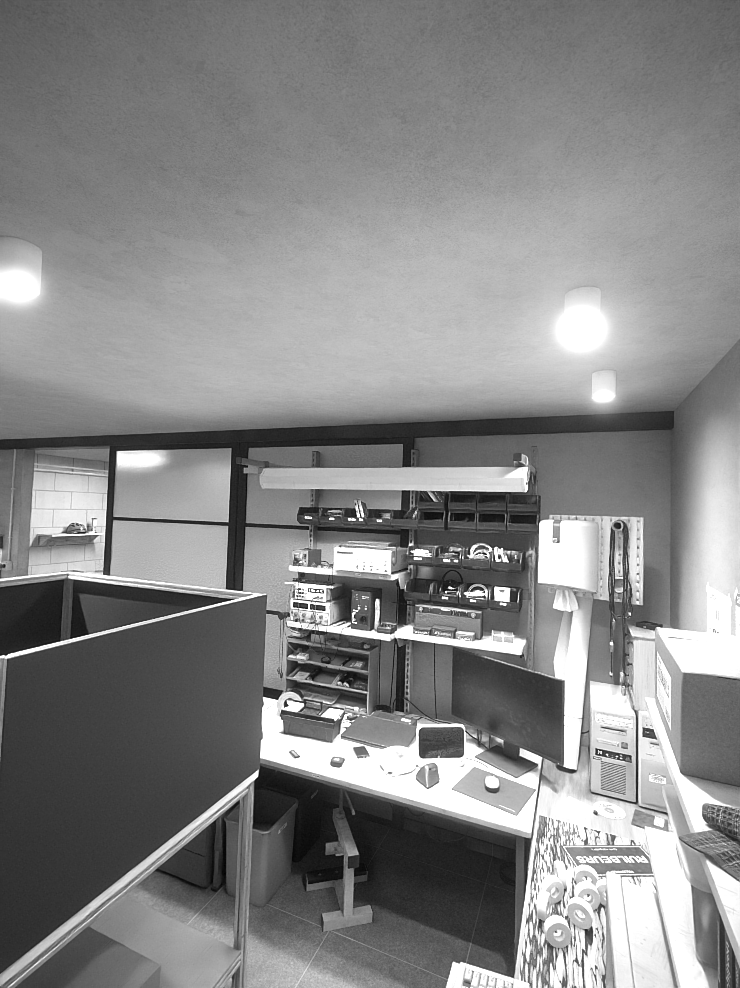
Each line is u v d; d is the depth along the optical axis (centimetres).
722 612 160.2
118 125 72.1
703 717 80.3
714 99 64.7
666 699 95.6
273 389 228.9
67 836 122.5
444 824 290.1
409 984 202.3
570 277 112.9
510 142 72.7
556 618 271.1
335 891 248.9
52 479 610.3
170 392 242.2
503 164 77.3
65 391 248.0
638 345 155.9
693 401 206.2
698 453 195.9
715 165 76.5
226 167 79.9
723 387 163.6
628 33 56.2
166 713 150.6
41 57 61.7
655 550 254.1
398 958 213.6
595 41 57.2
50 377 220.7
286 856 254.6
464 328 145.7
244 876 190.0
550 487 275.3
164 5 54.7
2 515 464.8
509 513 254.9
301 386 221.5
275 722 273.3
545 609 273.5
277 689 334.1
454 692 258.0
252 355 178.3
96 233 101.0
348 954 214.6
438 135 71.8
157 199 89.0
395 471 227.8
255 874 238.5
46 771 117.3
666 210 87.7
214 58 60.8
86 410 298.1
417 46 58.4
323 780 227.0
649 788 206.4
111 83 65.0
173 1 54.3
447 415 277.2
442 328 146.3
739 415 146.8
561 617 270.1
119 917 202.6
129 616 227.1
